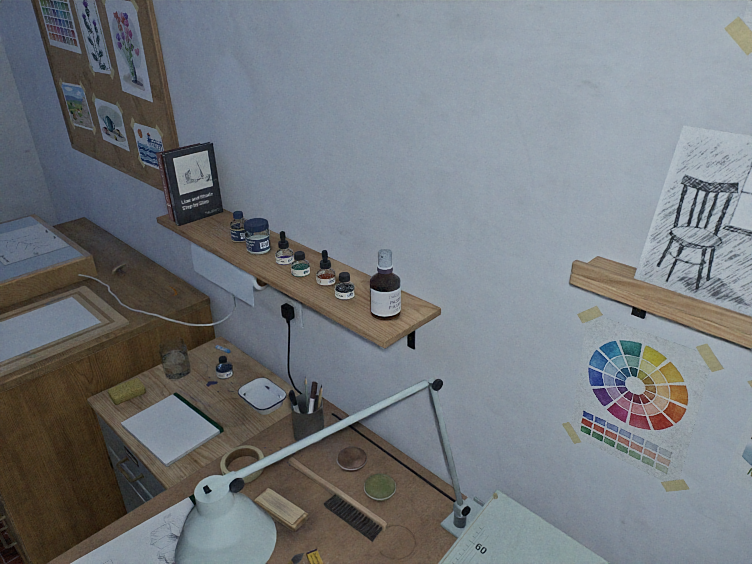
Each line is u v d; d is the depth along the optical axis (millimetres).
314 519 1291
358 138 1213
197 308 1935
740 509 905
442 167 1081
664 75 764
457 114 1016
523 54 891
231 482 818
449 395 1298
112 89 1951
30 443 1695
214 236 1547
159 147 1853
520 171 967
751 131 718
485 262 1089
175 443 1541
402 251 1240
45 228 2260
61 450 1771
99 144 2205
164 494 1360
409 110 1089
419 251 1203
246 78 1416
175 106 1713
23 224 2302
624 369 958
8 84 2669
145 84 1770
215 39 1450
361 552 1218
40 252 2073
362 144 1211
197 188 1612
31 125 2744
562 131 890
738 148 729
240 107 1478
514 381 1144
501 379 1167
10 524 1856
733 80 713
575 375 1035
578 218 922
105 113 2058
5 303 1906
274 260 1418
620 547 1103
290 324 1689
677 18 732
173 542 1237
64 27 2044
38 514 1788
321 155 1318
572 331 1006
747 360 818
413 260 1225
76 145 2376
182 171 1565
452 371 1262
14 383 1596
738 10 686
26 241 2157
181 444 1538
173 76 1659
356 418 932
